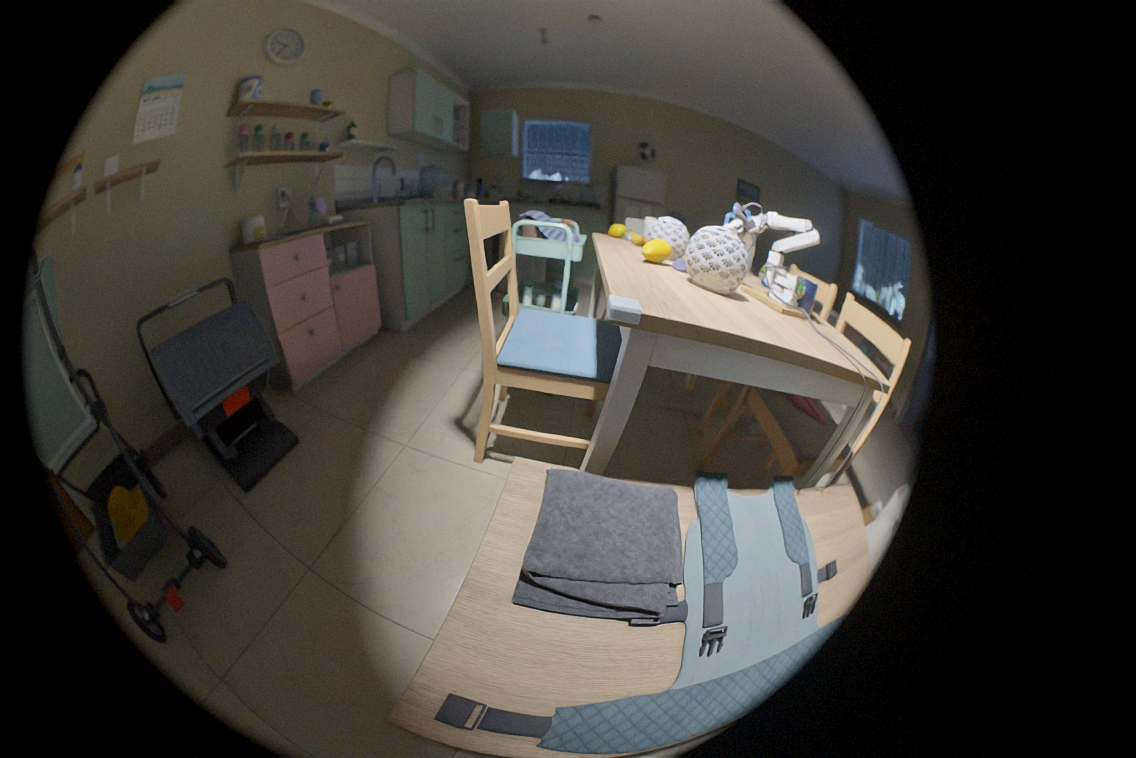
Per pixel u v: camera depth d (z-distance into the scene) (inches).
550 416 47.66
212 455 32.59
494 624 8.82
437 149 103.99
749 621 4.29
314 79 41.29
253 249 36.48
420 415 47.67
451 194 125.33
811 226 10.66
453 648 7.60
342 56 43.98
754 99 41.65
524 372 29.98
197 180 28.07
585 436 43.03
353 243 65.05
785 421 17.56
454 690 5.47
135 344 23.01
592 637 7.55
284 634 13.17
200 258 34.45
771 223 15.04
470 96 114.24
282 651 11.07
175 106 14.66
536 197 130.89
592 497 14.12
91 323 12.59
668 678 3.87
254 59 23.83
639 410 47.89
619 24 38.62
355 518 29.31
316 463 36.31
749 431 38.35
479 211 24.67
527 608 9.52
